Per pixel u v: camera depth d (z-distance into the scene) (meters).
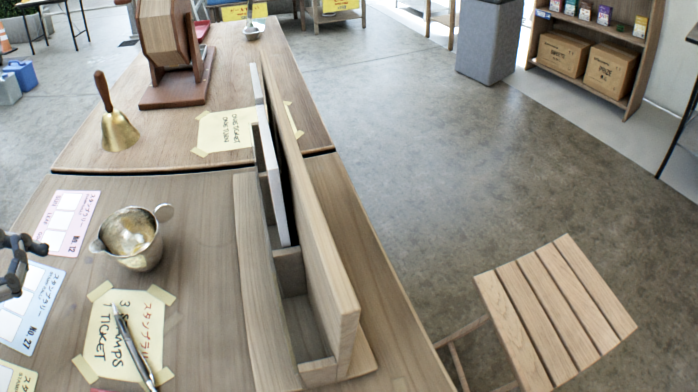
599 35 1.448
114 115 0.540
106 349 0.148
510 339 0.227
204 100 0.708
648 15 1.055
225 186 0.443
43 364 0.094
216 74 0.882
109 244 0.273
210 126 0.618
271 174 0.211
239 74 0.874
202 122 0.634
